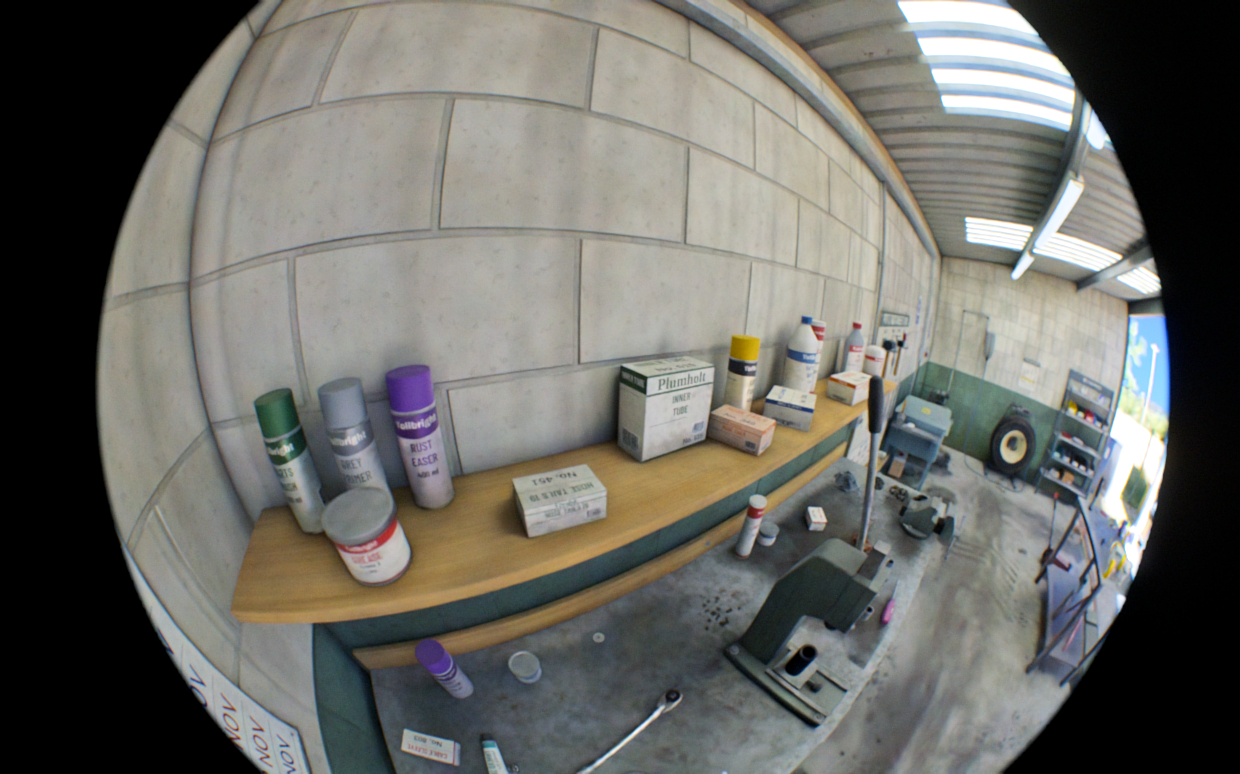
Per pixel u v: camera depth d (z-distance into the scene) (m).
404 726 0.320
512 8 0.272
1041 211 0.743
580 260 0.520
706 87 0.526
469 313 0.445
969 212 1.482
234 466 0.244
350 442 0.307
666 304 0.642
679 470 0.561
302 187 0.235
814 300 0.976
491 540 0.372
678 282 0.642
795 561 0.933
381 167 0.299
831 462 1.503
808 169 0.794
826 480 1.390
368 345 0.369
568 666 0.597
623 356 0.621
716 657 0.629
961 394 3.163
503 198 0.417
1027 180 0.620
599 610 0.776
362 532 0.242
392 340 0.389
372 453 0.340
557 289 0.512
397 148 0.301
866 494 0.478
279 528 0.267
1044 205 0.659
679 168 0.562
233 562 0.174
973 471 2.683
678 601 0.814
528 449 0.564
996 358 2.618
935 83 0.498
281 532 0.263
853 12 0.359
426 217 0.364
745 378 0.703
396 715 0.338
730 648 0.628
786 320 0.904
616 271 0.560
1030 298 1.977
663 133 0.520
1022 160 0.507
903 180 1.455
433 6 0.200
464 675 0.472
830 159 0.861
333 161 0.250
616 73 0.423
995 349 2.617
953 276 3.007
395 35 0.200
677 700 0.506
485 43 0.290
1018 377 2.320
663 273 0.616
